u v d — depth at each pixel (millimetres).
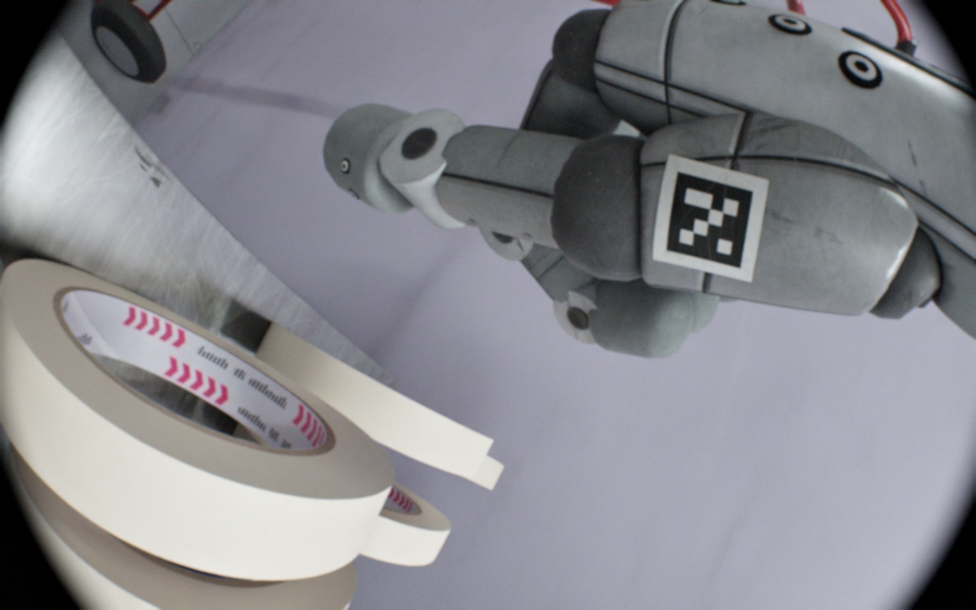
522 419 398
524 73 552
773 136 58
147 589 55
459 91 548
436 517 214
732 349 402
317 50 619
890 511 312
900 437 341
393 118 102
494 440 393
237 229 501
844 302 61
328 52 613
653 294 110
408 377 420
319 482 75
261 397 132
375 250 471
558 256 123
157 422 56
